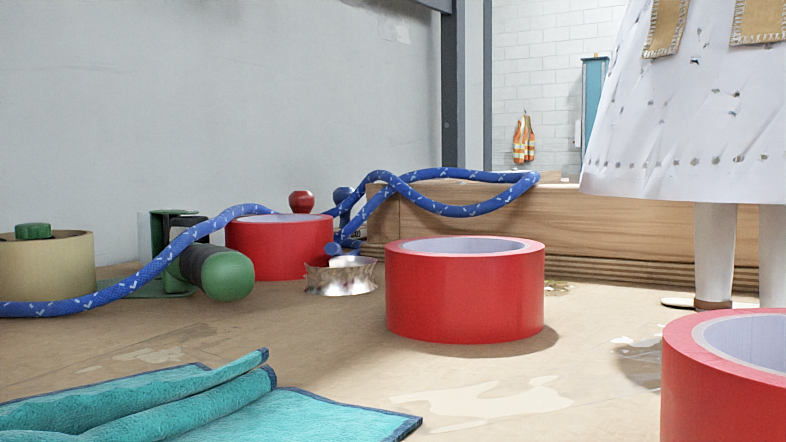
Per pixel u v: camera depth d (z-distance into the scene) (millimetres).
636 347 383
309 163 1018
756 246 525
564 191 599
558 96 10225
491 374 340
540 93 10364
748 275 526
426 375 340
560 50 10144
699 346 201
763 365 239
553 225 607
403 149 1251
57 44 673
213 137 853
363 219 680
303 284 585
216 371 275
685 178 305
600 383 325
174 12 794
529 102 10471
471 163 1504
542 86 10342
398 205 689
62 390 317
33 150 657
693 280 546
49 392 315
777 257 334
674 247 556
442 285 392
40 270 494
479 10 1506
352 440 257
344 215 852
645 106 331
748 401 173
